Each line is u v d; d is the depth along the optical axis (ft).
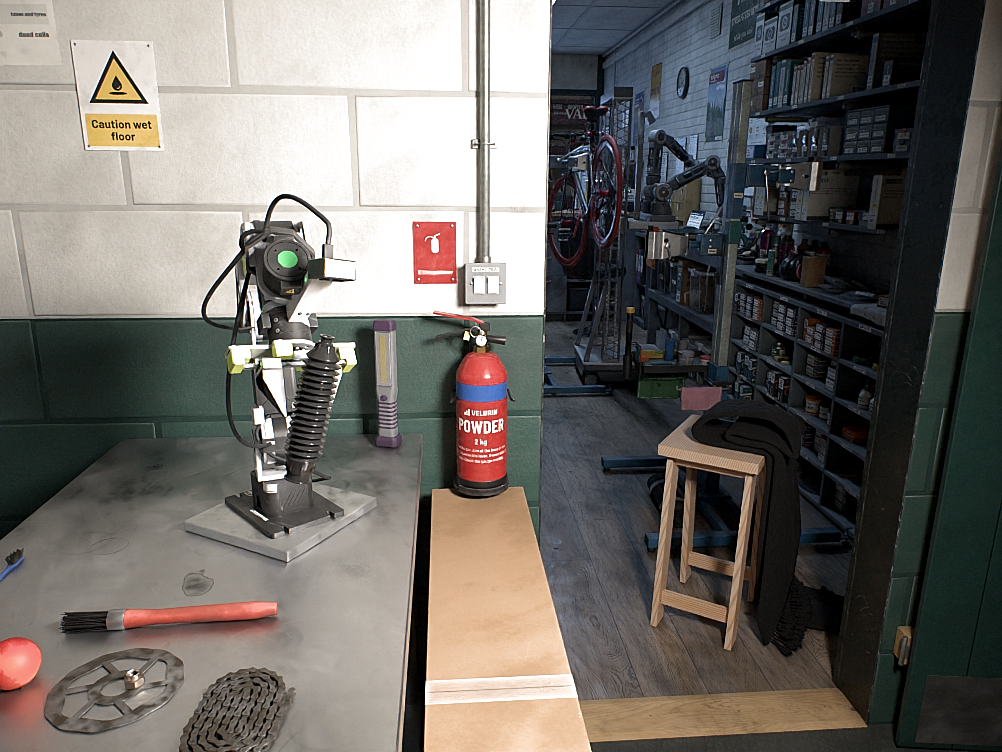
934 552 5.746
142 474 4.657
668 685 7.020
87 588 3.376
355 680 2.776
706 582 8.810
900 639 6.223
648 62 27.486
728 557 9.394
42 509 4.163
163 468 4.754
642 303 23.907
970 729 6.140
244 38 4.679
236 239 4.996
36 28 4.562
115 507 4.195
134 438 5.302
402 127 4.892
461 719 3.137
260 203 4.949
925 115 5.605
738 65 19.208
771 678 7.130
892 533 6.095
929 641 5.951
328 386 2.931
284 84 4.768
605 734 6.379
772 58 12.219
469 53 4.806
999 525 5.657
